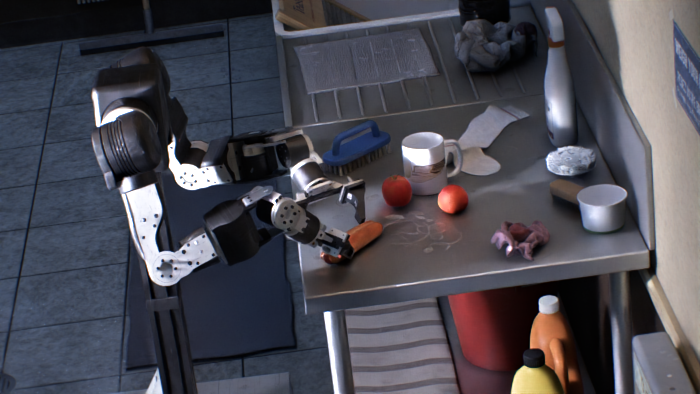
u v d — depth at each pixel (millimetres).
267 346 4938
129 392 3892
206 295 5244
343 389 3426
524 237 3376
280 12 4563
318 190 3496
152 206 3226
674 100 2977
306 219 3298
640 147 3272
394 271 3357
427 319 4459
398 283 3314
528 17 4436
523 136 3815
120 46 7096
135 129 3204
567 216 3472
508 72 4146
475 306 4153
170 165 3624
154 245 3224
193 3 7254
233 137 3589
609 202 3445
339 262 3412
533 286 4122
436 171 3602
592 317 4231
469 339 4229
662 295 3281
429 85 4131
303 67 4300
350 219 3565
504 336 4177
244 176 3609
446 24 4457
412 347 4351
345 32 4484
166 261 3224
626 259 3320
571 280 4507
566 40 3987
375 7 5138
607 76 3527
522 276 3319
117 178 3252
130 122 3212
